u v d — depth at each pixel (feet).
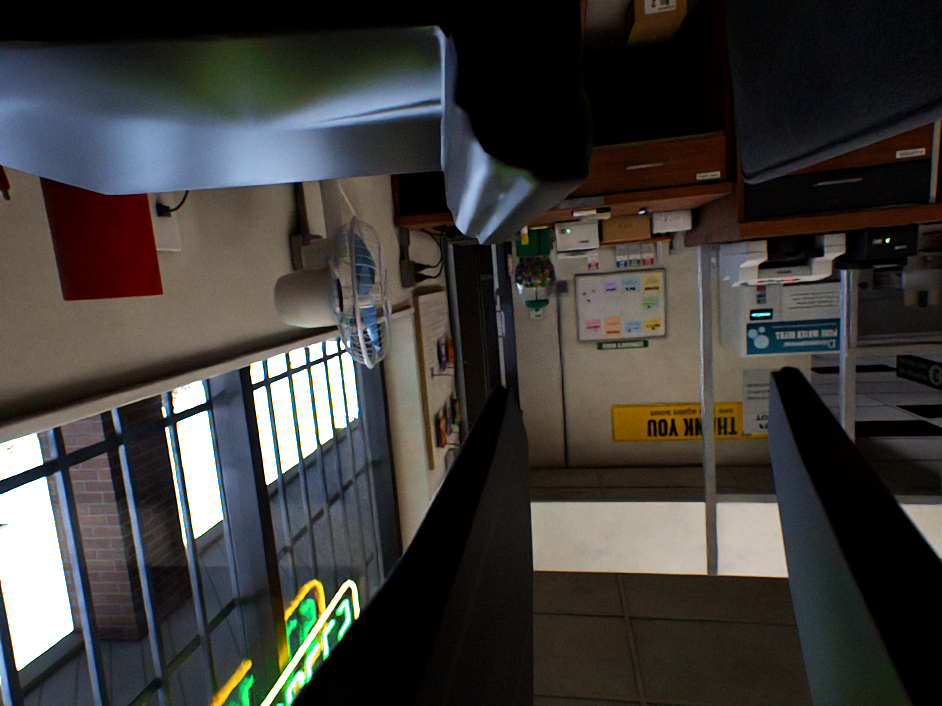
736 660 8.927
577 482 16.535
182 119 0.316
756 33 2.057
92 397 2.150
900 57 1.383
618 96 7.651
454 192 0.419
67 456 2.911
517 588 0.236
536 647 9.556
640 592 10.882
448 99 0.265
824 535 0.164
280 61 0.251
